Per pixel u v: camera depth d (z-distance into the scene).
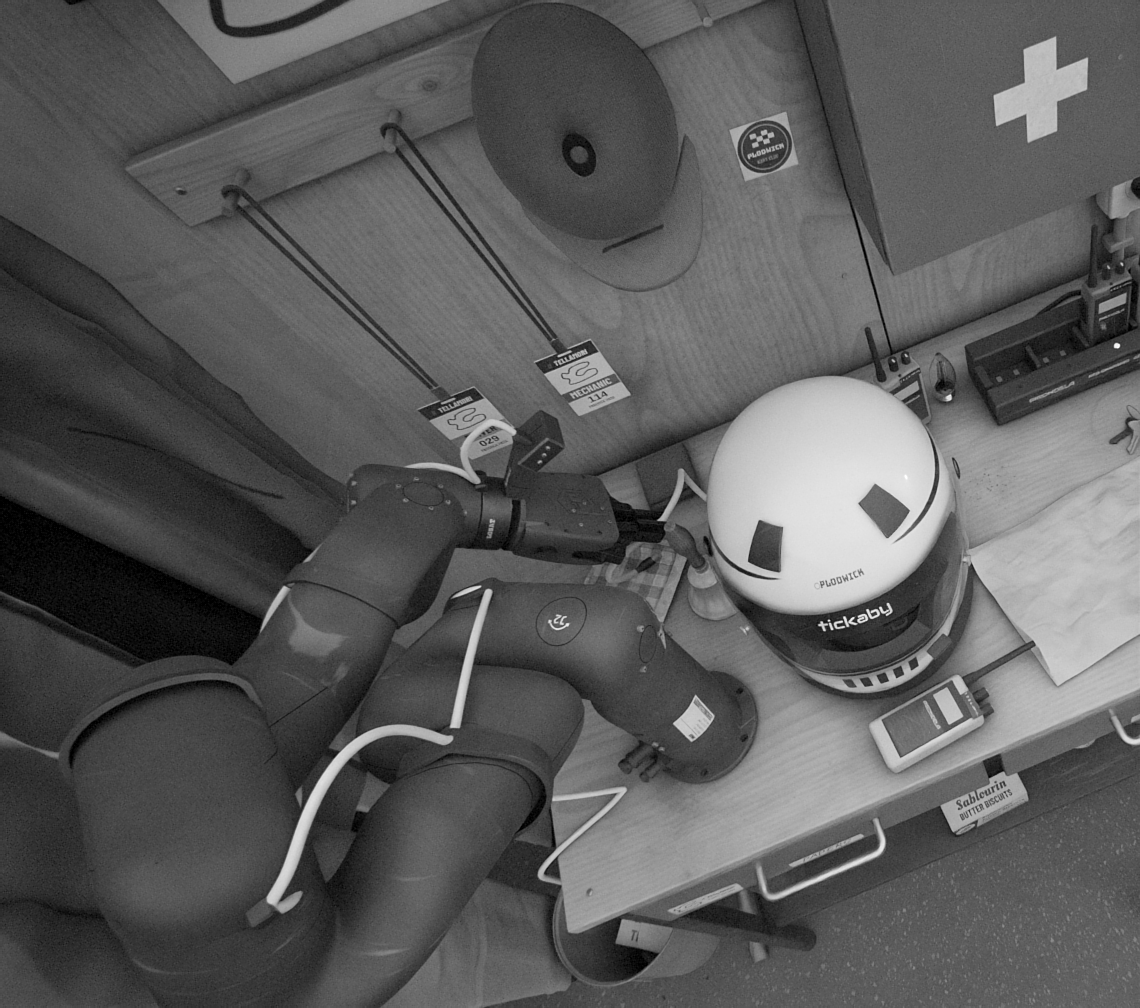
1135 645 0.904
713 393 1.114
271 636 0.609
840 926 1.615
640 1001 1.613
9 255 0.698
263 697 0.564
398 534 0.667
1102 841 1.606
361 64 0.680
